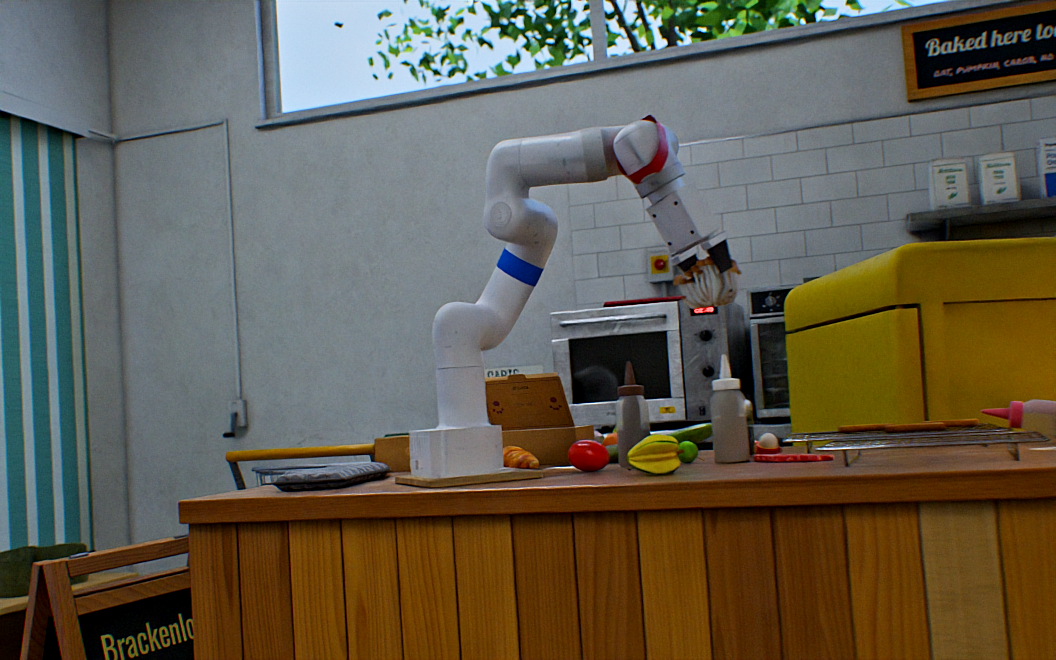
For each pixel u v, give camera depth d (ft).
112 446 15.859
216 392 15.678
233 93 15.771
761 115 13.281
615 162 5.504
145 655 7.046
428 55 32.936
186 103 16.031
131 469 16.109
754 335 11.340
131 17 16.413
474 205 14.474
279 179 15.467
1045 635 4.352
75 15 15.857
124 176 16.347
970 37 12.486
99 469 15.555
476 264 14.433
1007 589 4.404
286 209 15.411
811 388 9.188
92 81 16.095
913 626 4.516
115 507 15.813
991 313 7.359
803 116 13.117
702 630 4.799
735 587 4.760
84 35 16.009
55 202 15.046
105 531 15.569
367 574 5.342
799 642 4.662
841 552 4.620
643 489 4.827
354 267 15.024
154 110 16.213
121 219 16.336
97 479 15.498
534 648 5.050
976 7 12.451
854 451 6.046
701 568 4.811
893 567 4.550
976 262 7.326
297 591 5.463
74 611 6.661
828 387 8.729
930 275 7.312
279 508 5.425
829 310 8.618
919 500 4.454
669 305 11.582
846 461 4.956
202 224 15.862
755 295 11.341
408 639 5.256
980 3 12.421
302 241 15.307
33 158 14.719
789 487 4.622
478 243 14.435
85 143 15.837
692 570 4.823
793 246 13.070
